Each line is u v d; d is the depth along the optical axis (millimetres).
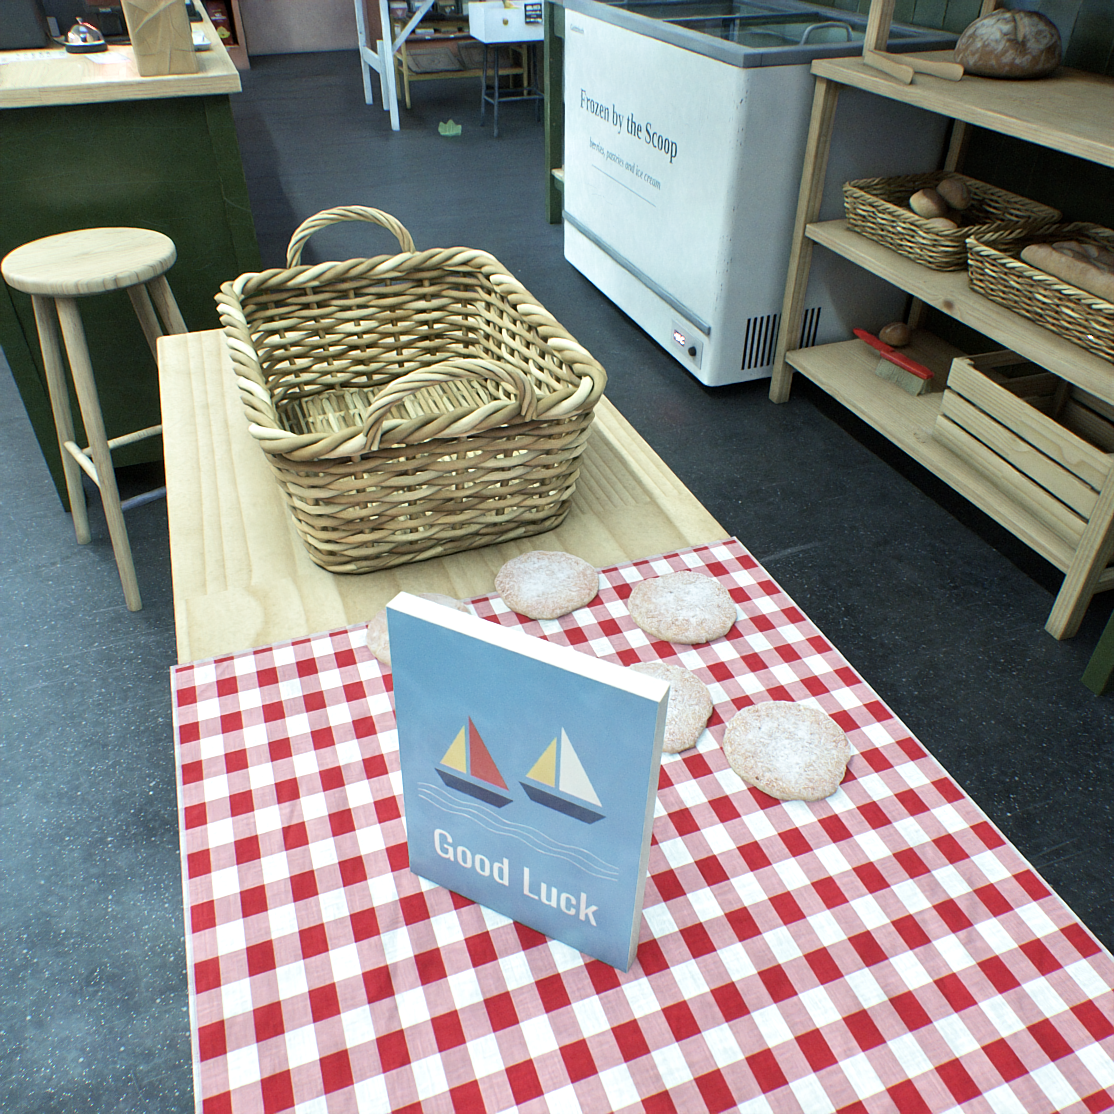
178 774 545
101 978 1280
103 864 1425
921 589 1958
